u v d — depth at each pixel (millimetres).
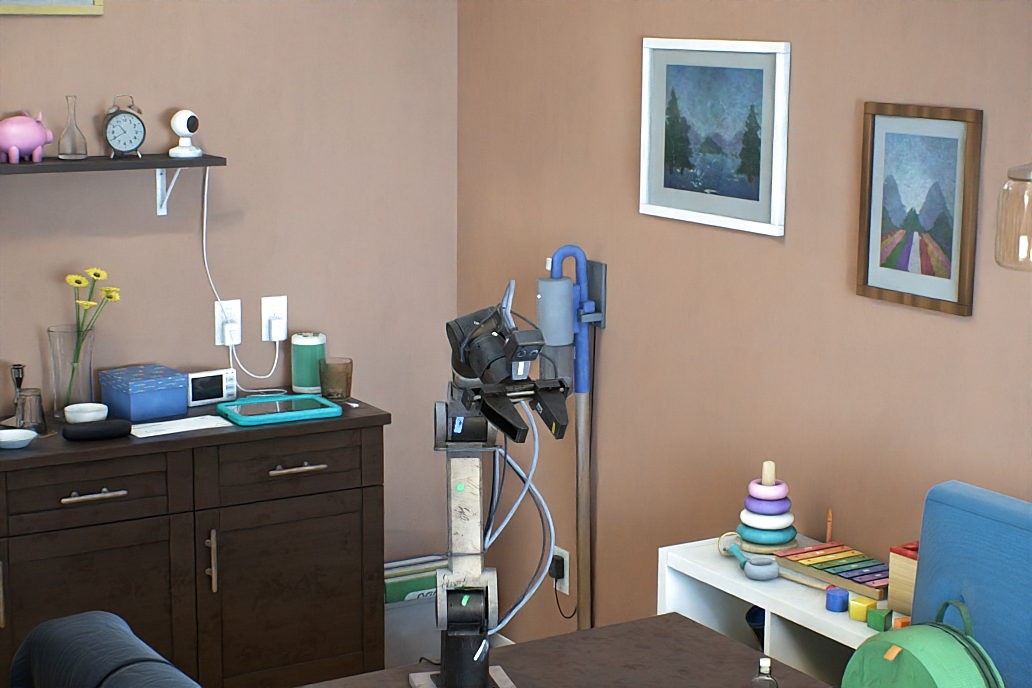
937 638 2809
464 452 2768
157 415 4427
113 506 4174
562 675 2879
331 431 4436
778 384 3892
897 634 2825
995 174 3308
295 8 4679
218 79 4601
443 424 2717
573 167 4502
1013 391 3317
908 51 3471
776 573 3528
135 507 4202
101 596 4201
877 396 3629
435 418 2726
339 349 4902
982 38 3306
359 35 4784
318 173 4787
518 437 2369
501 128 4780
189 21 4537
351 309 4901
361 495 4508
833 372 3737
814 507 3826
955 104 3378
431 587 4870
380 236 4911
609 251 4399
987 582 2946
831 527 3785
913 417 3547
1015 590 2896
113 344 4569
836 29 3638
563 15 4481
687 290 4142
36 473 4067
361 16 4779
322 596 4504
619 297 4379
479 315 2520
